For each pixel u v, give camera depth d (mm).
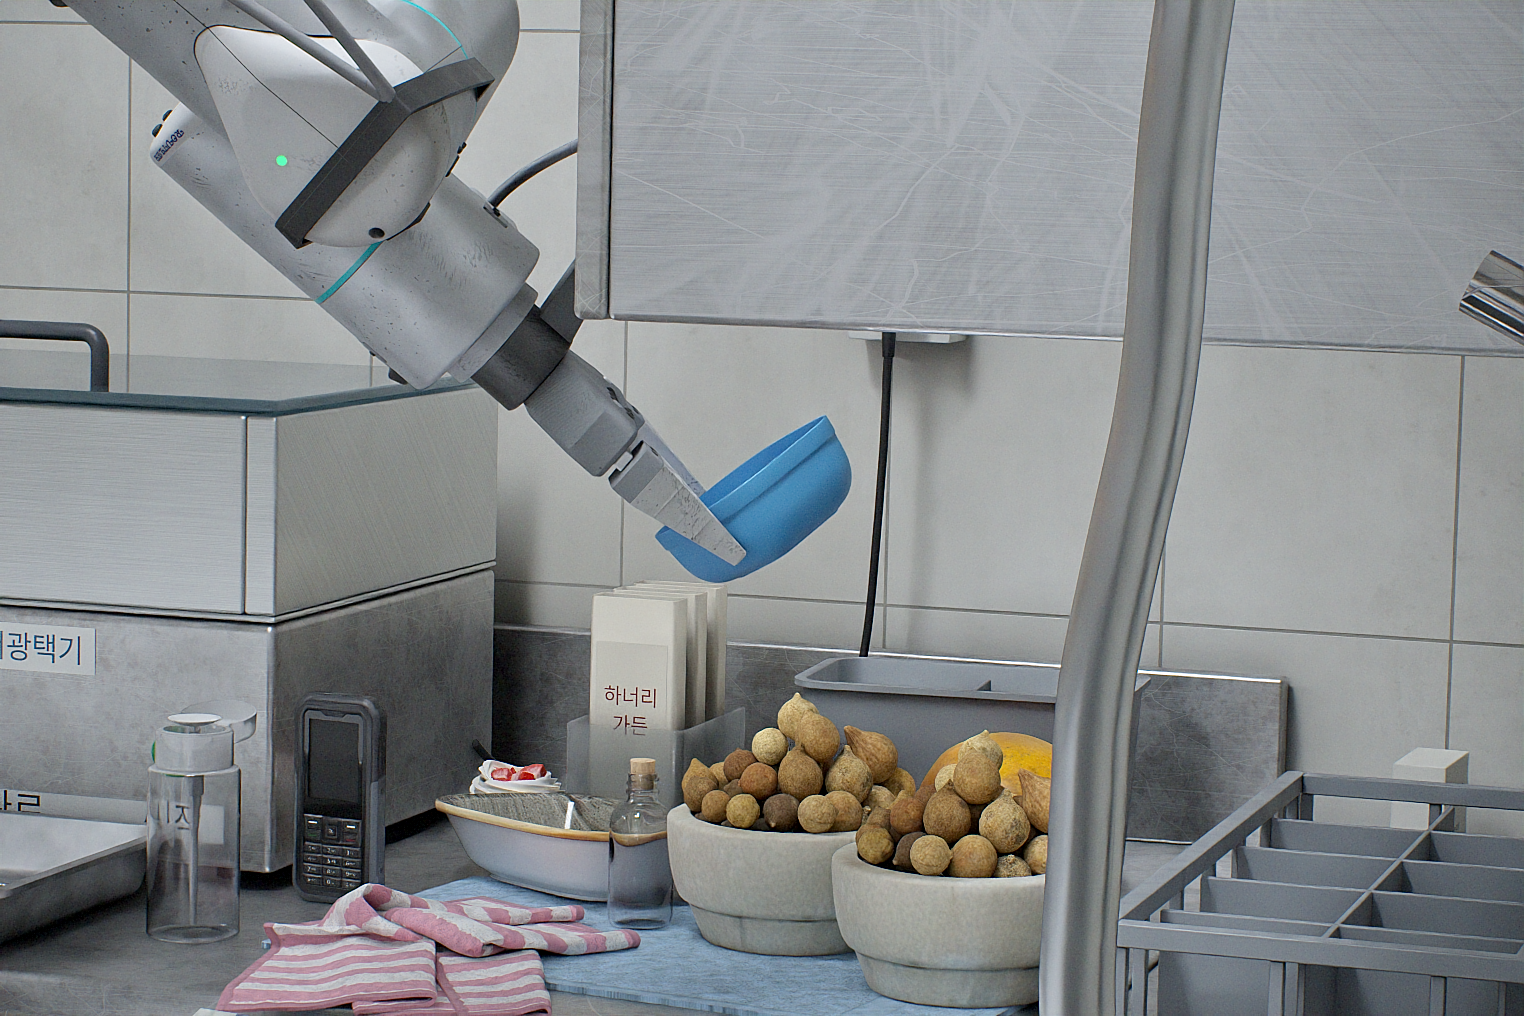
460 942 2237
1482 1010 1983
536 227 2838
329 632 2519
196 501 2452
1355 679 2675
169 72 1866
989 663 2733
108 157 2944
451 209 2018
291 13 1847
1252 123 1206
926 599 2768
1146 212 582
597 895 2422
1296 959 1908
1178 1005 2034
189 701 2465
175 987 2195
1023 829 2171
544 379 2047
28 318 2977
